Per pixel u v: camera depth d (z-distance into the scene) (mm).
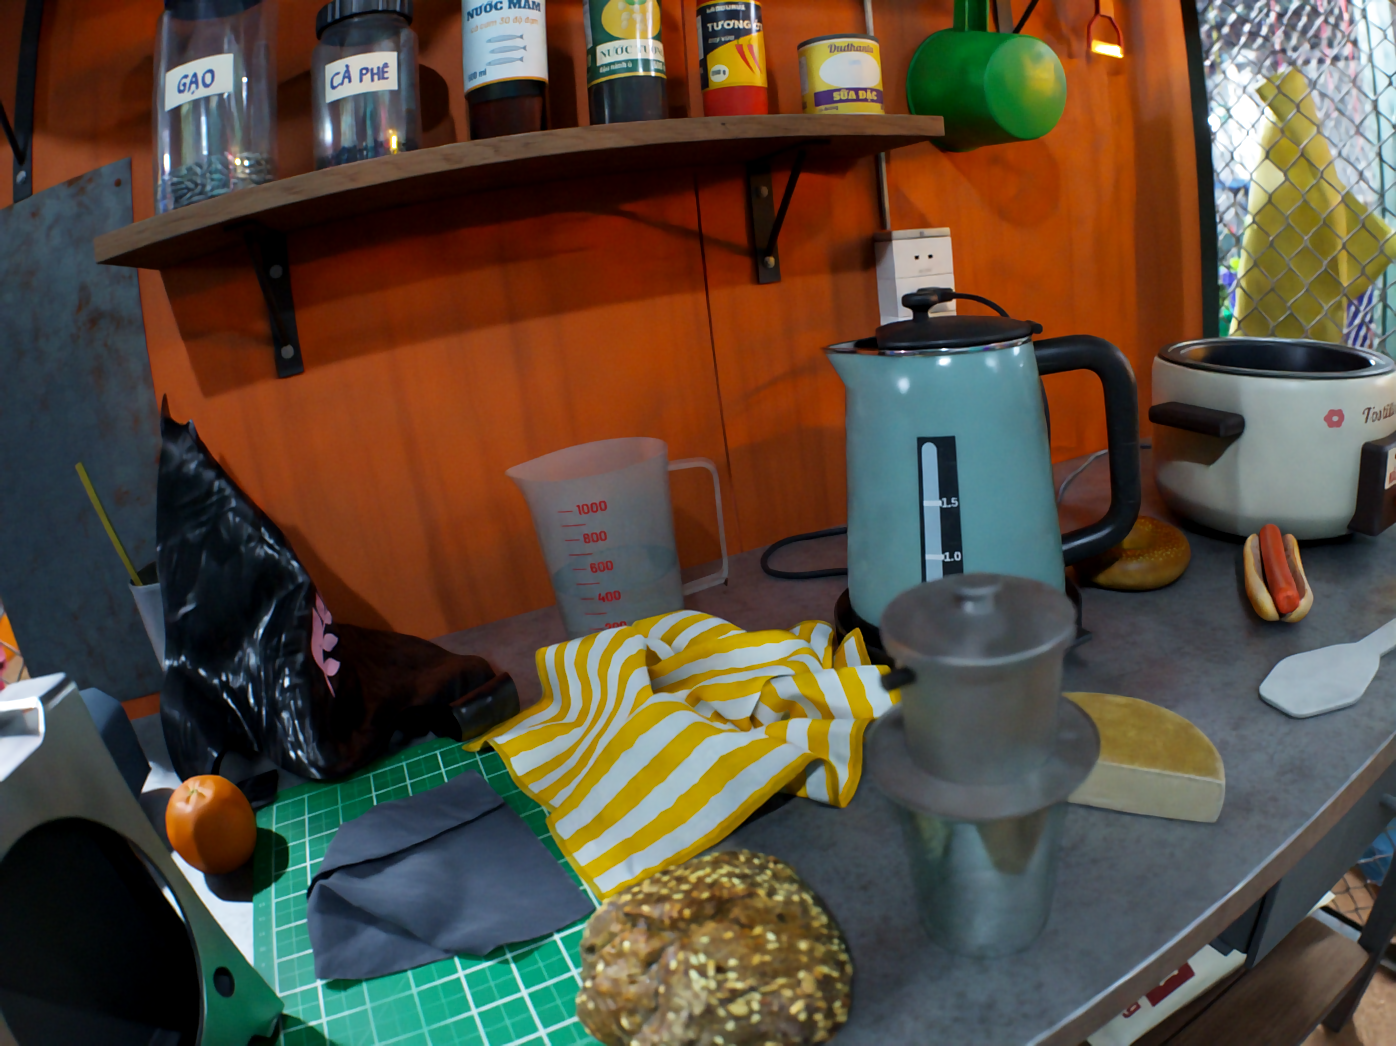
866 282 804
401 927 289
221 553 400
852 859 353
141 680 479
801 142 604
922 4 754
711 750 379
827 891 333
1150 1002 722
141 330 435
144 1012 167
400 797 392
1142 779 354
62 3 288
